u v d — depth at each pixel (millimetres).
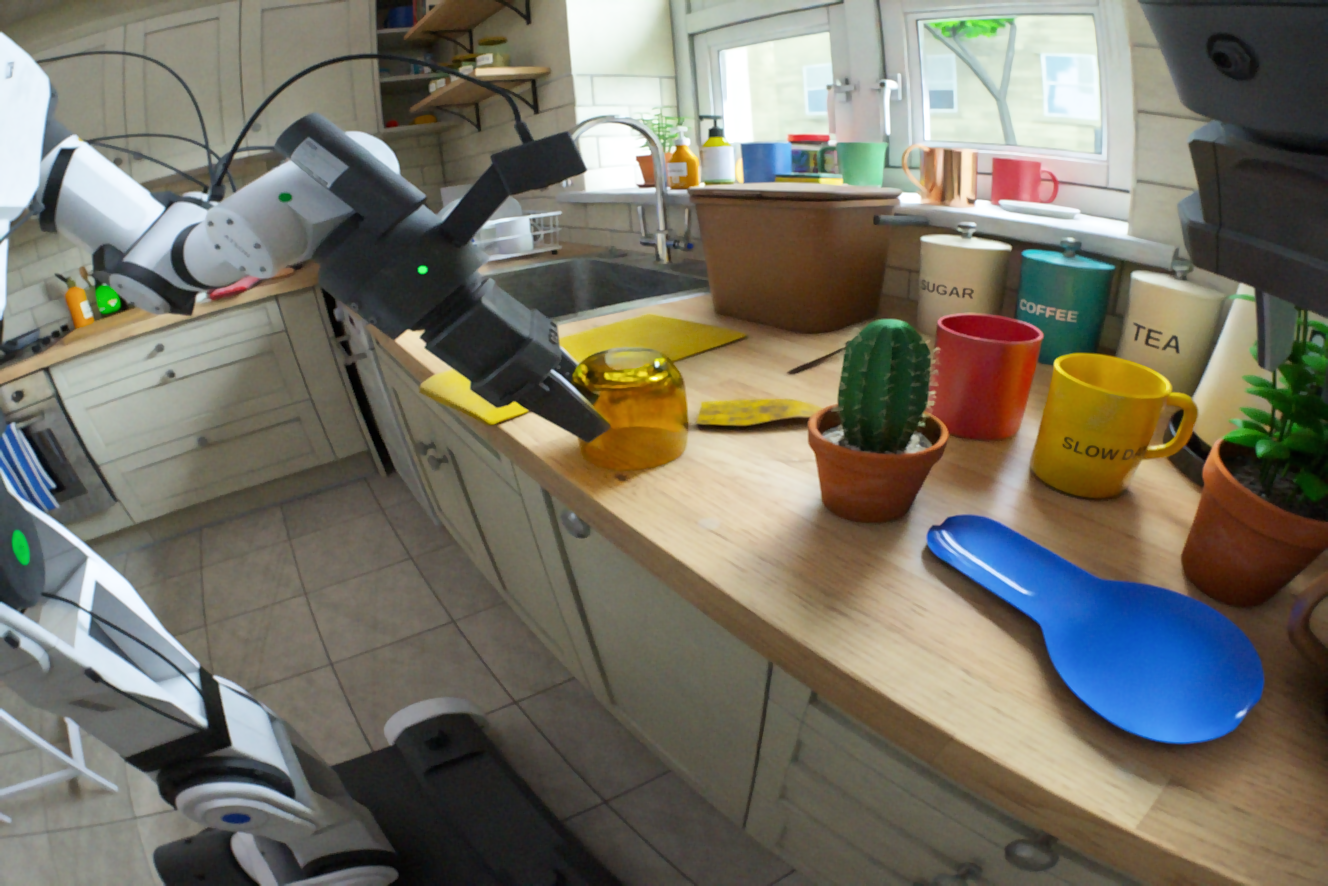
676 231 1196
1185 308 423
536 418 503
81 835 469
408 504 1842
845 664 241
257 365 1583
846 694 242
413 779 747
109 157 1136
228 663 1119
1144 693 185
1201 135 120
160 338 1352
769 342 662
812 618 271
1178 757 149
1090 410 312
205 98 1248
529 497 663
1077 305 518
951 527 322
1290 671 166
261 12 1176
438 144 2085
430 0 1337
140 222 371
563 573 695
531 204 1654
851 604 278
